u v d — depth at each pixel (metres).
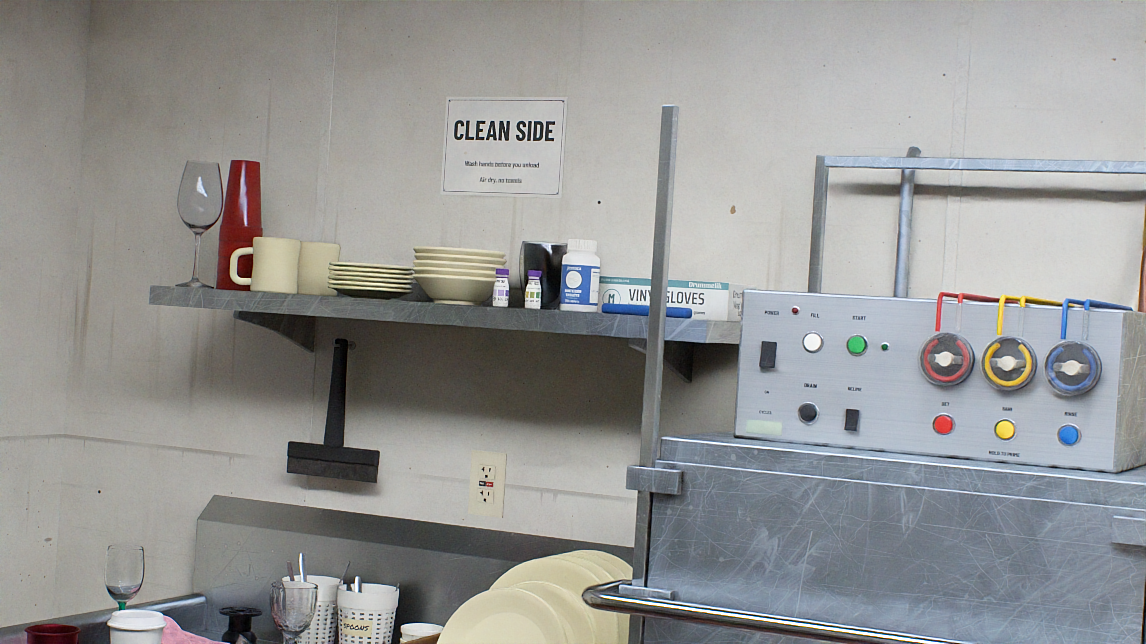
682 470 2.307
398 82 3.357
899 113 2.927
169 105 3.596
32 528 3.632
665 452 2.335
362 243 3.383
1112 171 2.670
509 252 3.243
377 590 3.262
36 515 3.640
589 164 3.176
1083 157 2.795
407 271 3.169
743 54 3.051
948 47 2.894
